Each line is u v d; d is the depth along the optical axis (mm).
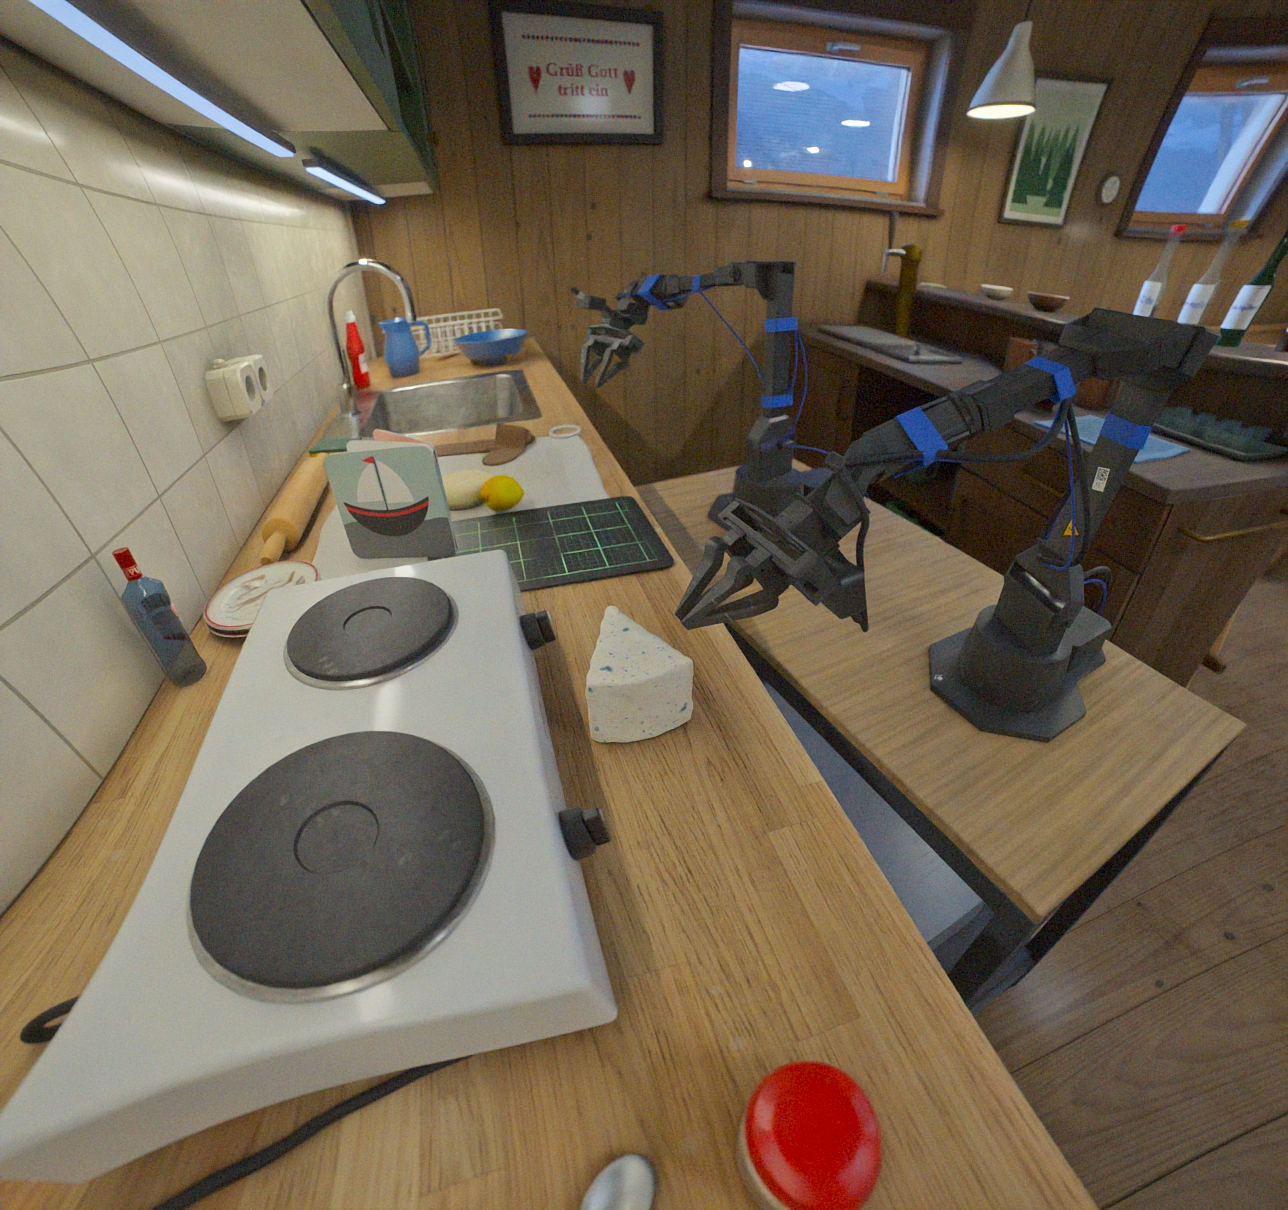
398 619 500
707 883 392
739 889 387
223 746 385
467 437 1169
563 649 604
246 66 508
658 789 460
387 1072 271
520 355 1875
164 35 459
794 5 1845
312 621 498
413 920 279
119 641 490
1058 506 642
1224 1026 1012
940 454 472
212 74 530
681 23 1797
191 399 682
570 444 1109
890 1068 286
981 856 523
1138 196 2635
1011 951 508
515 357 1850
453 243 2008
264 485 914
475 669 462
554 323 2293
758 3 1828
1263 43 2420
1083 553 522
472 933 285
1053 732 640
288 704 424
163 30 451
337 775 357
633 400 2574
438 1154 253
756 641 808
